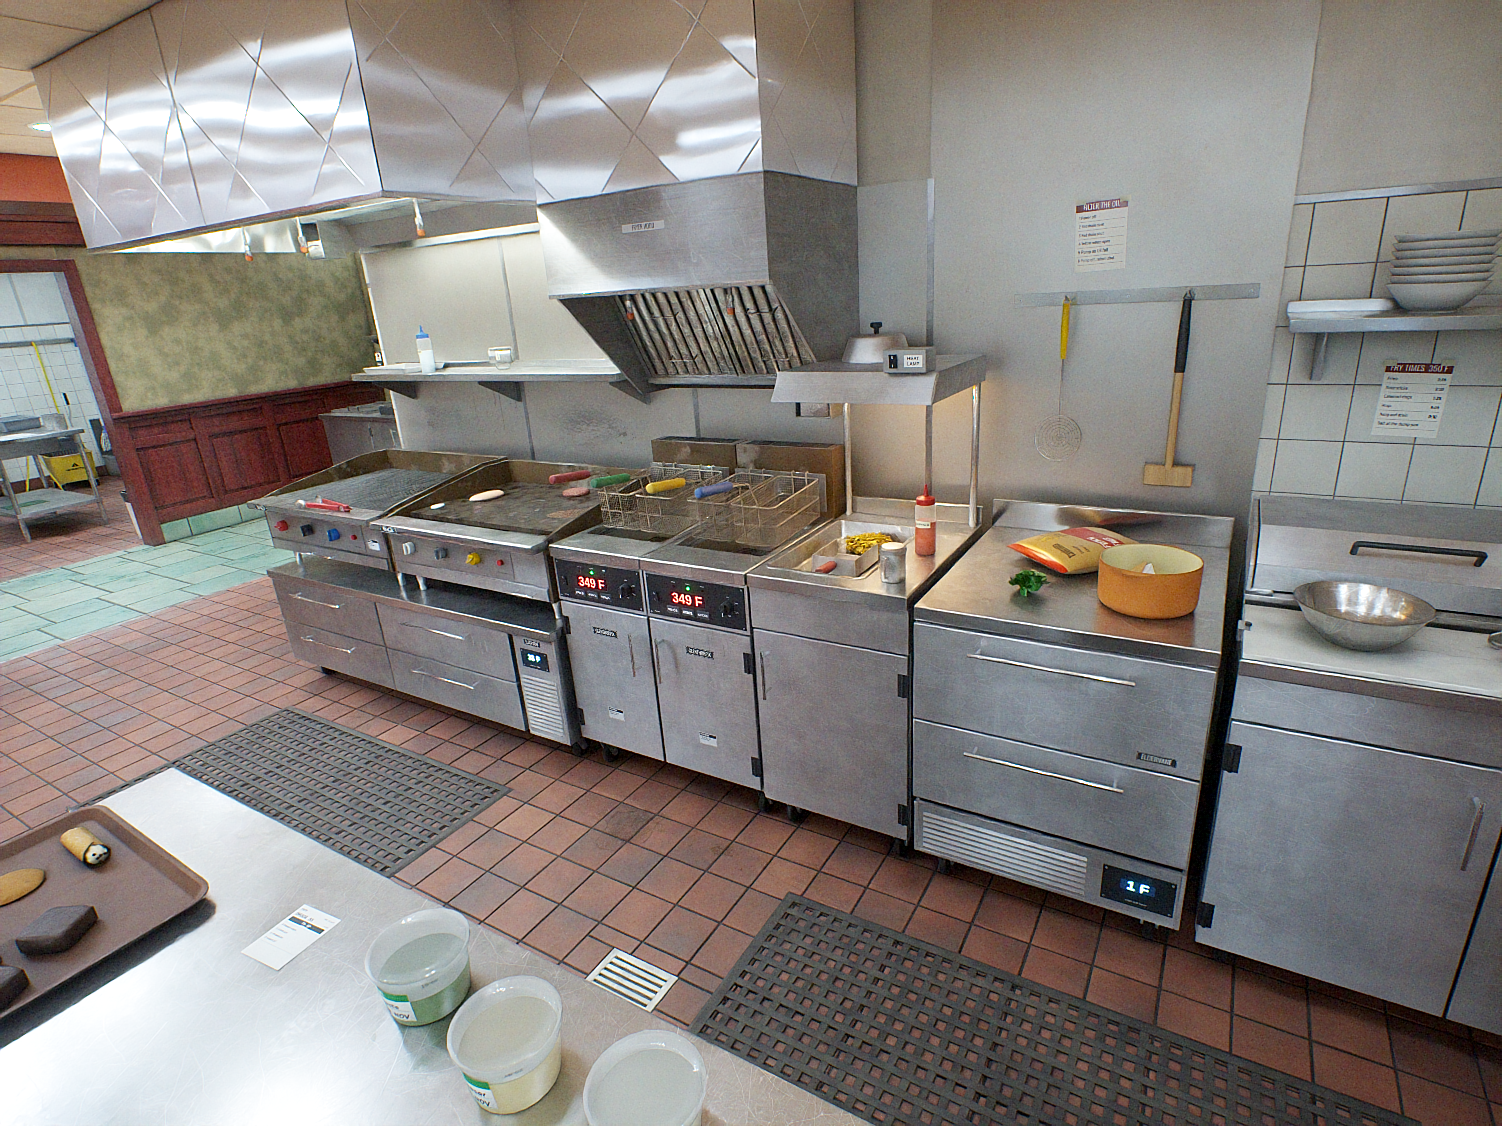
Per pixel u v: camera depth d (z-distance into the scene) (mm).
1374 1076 1705
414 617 3197
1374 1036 1793
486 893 2417
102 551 6448
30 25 2392
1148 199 2197
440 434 4075
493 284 3553
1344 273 2034
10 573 6005
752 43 2007
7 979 994
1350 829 1653
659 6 2103
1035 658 1892
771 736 2470
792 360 2707
